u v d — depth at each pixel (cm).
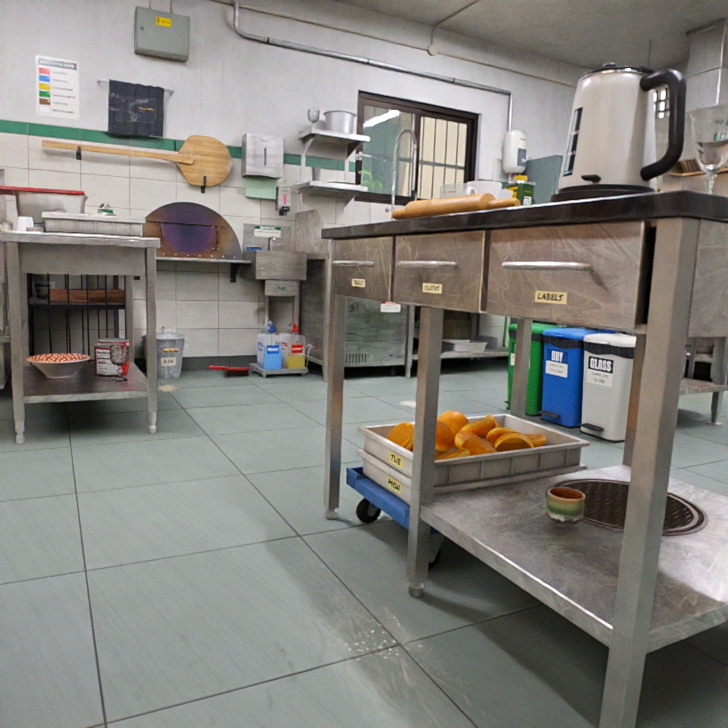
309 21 437.6
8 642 117.6
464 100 509.5
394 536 175.3
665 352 80.8
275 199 446.8
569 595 99.6
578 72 561.0
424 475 137.3
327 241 403.1
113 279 402.9
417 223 129.7
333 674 113.4
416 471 138.2
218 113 421.1
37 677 108.0
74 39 374.3
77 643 118.7
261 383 400.9
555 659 120.1
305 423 300.8
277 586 144.6
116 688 106.5
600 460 257.2
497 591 146.2
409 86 484.4
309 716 102.1
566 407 309.4
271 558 158.7
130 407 319.0
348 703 105.6
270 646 121.1
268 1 424.6
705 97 458.3
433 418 136.1
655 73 91.2
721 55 445.2
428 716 103.1
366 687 110.1
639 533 85.3
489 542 119.0
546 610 138.2
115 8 381.9
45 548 157.9
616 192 93.3
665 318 80.7
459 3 441.1
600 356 287.6
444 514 132.3
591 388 293.8
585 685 112.3
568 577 105.8
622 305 85.2
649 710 105.8
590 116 96.0
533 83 539.3
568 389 307.4
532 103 542.0
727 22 439.3
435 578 151.6
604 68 94.6
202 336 438.8
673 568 110.2
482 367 510.6
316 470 230.9
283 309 463.7
